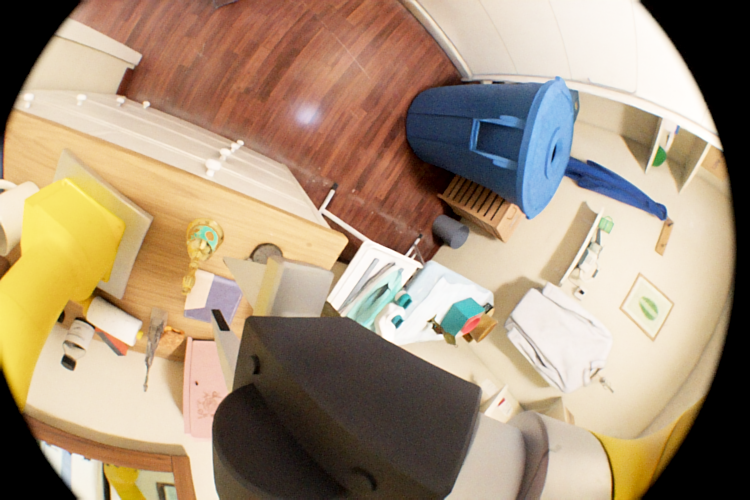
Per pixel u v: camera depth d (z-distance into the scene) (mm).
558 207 1173
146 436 163
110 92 324
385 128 1159
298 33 657
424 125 1038
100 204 139
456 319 782
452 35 777
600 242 819
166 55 433
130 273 214
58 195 76
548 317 958
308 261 364
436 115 936
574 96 728
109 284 187
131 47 293
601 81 351
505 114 592
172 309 283
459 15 595
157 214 205
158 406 231
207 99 674
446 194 1578
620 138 713
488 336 1372
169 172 189
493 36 610
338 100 957
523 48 556
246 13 487
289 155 1026
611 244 800
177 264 254
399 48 873
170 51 432
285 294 75
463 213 1594
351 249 1574
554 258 1140
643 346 448
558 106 498
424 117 1018
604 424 451
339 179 1232
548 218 1229
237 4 434
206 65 572
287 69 758
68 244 88
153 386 255
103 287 182
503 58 718
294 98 863
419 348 1063
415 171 1430
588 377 622
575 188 1069
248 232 287
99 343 212
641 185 600
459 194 1484
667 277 397
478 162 817
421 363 67
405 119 1172
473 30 651
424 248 1953
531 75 687
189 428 187
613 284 745
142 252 214
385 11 697
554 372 803
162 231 219
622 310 644
